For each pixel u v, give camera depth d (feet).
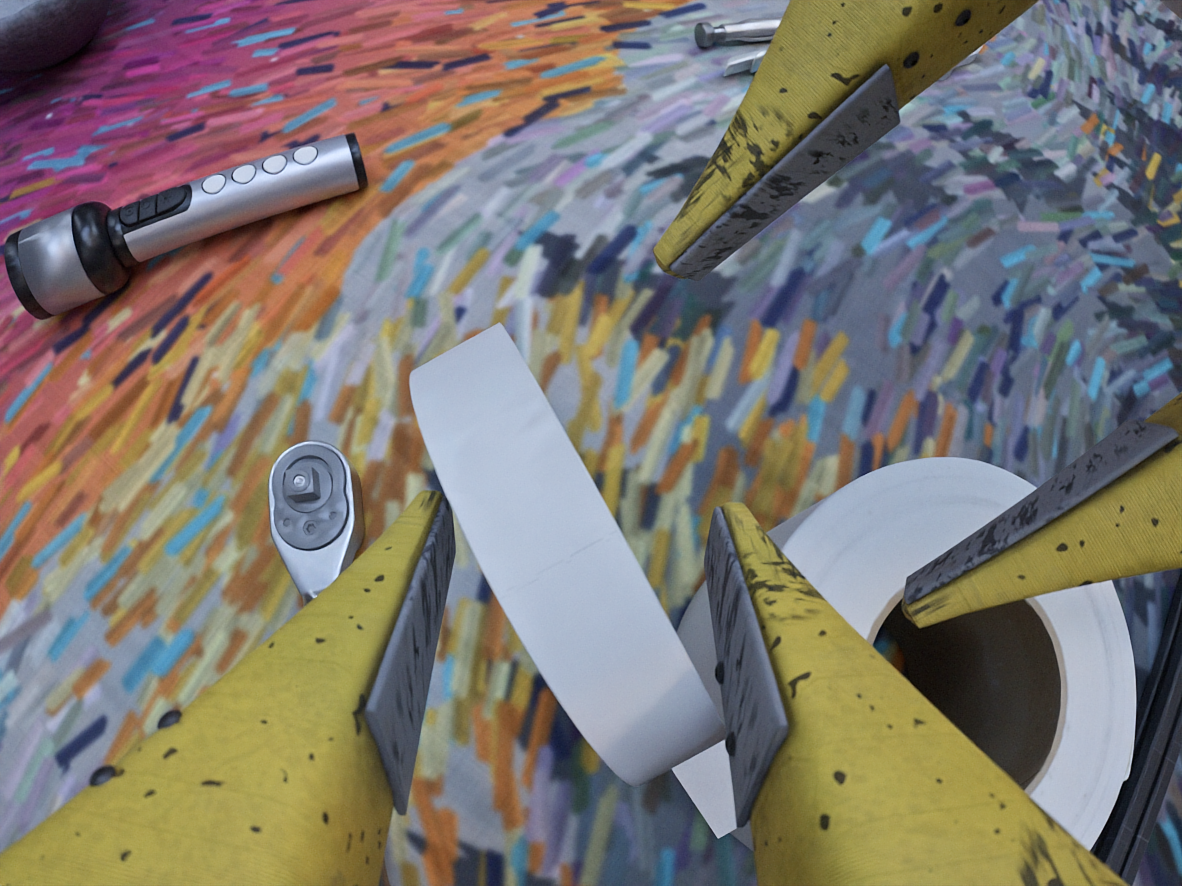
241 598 0.920
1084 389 1.118
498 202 1.141
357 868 0.179
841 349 1.098
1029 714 0.648
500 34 1.276
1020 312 1.156
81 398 0.991
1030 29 1.468
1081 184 1.290
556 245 1.121
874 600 0.622
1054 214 1.248
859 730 0.187
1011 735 0.663
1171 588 1.011
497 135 1.188
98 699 0.856
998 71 1.385
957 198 1.228
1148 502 0.206
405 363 1.041
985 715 0.730
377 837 0.202
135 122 1.171
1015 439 1.074
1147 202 1.303
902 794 0.164
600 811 0.868
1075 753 0.586
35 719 0.835
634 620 0.240
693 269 0.318
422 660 0.258
